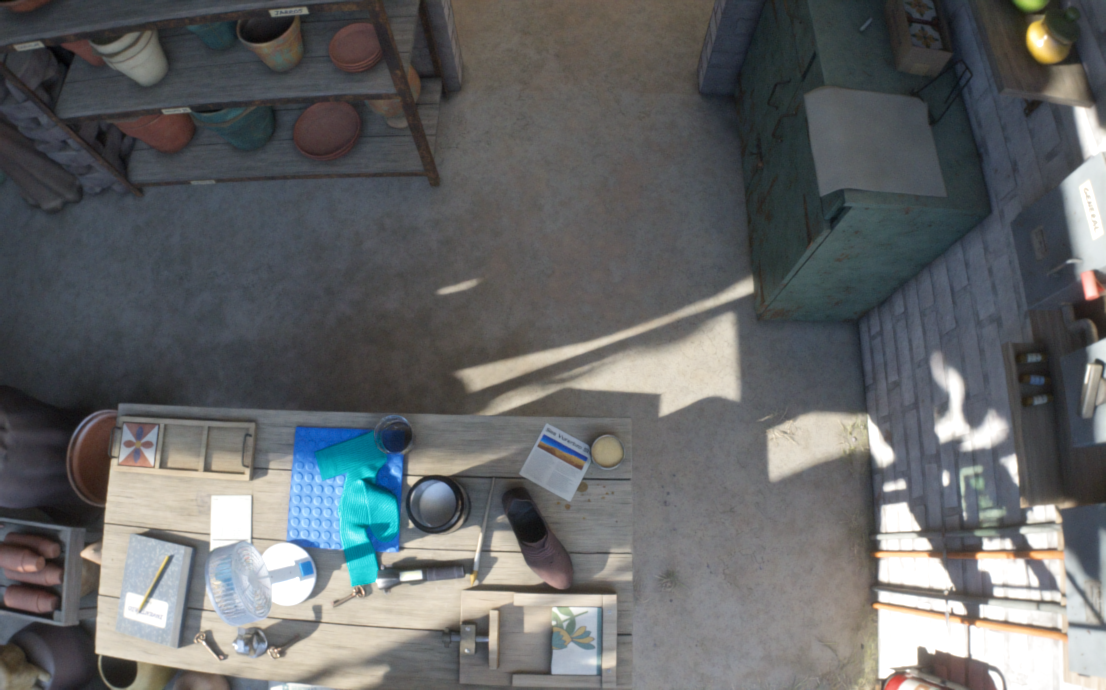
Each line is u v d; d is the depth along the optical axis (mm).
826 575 2135
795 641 2075
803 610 2104
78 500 2055
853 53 1648
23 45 1602
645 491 2218
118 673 1917
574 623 1282
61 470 1944
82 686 1897
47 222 2509
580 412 2292
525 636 1287
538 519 1328
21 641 1785
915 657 1808
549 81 2671
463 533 1360
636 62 2701
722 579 2136
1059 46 1071
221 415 1425
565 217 2496
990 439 1532
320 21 2044
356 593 1315
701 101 2647
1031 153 1350
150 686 1837
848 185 1526
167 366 2332
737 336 2369
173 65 2004
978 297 1600
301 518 1360
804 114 1789
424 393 2309
